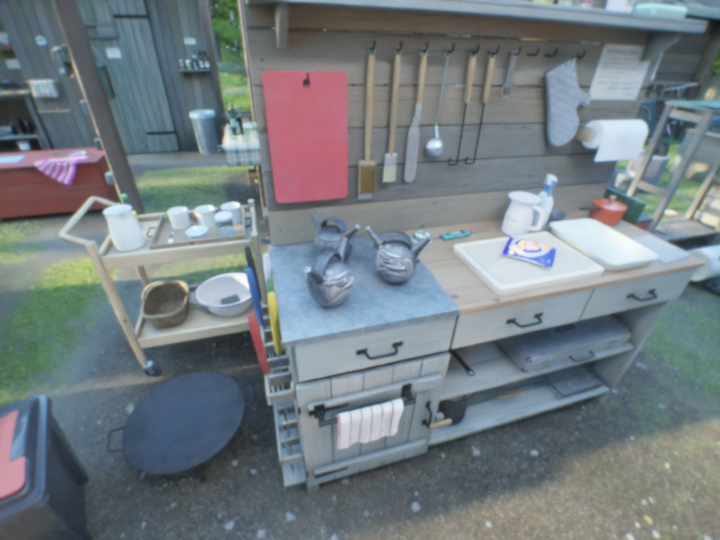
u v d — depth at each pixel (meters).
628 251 1.291
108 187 3.359
